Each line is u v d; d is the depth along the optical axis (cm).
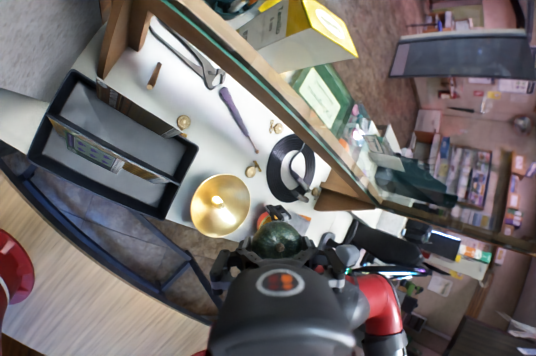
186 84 37.1
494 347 95.7
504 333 97.4
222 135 44.4
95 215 102.9
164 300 53.0
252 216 53.8
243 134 47.6
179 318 53.3
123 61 28.7
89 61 24.9
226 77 42.0
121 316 41.4
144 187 35.4
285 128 55.3
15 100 17.8
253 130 49.1
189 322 55.8
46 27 11.4
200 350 60.2
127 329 42.6
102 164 28.4
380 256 75.0
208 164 43.6
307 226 68.8
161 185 37.5
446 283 286.7
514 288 196.8
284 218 44.8
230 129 45.3
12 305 21.7
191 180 41.8
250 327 6.7
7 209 22.6
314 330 6.6
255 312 7.5
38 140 19.5
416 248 67.0
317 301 8.3
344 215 84.6
